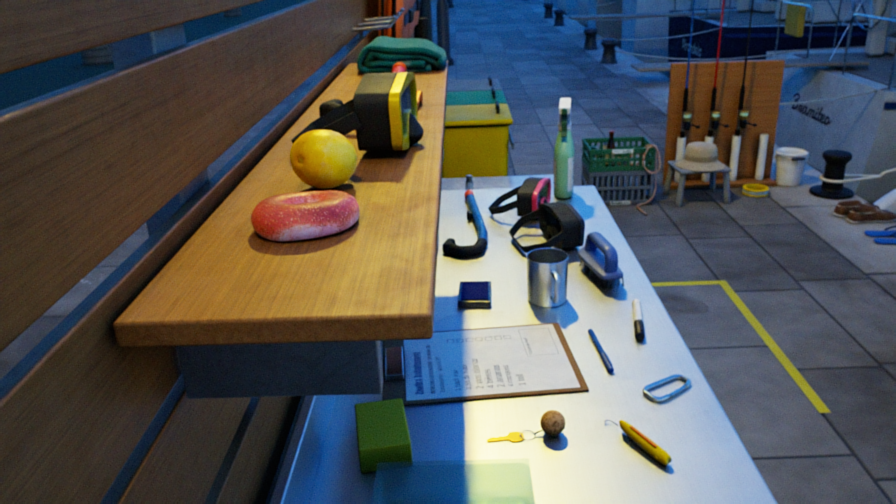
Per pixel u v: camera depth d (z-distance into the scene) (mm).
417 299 507
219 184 738
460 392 1146
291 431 1026
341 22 1545
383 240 613
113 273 531
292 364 606
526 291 1483
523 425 1069
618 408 1099
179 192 676
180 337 494
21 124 405
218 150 738
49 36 435
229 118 776
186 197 688
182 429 621
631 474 961
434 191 731
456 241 1749
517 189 1995
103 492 482
